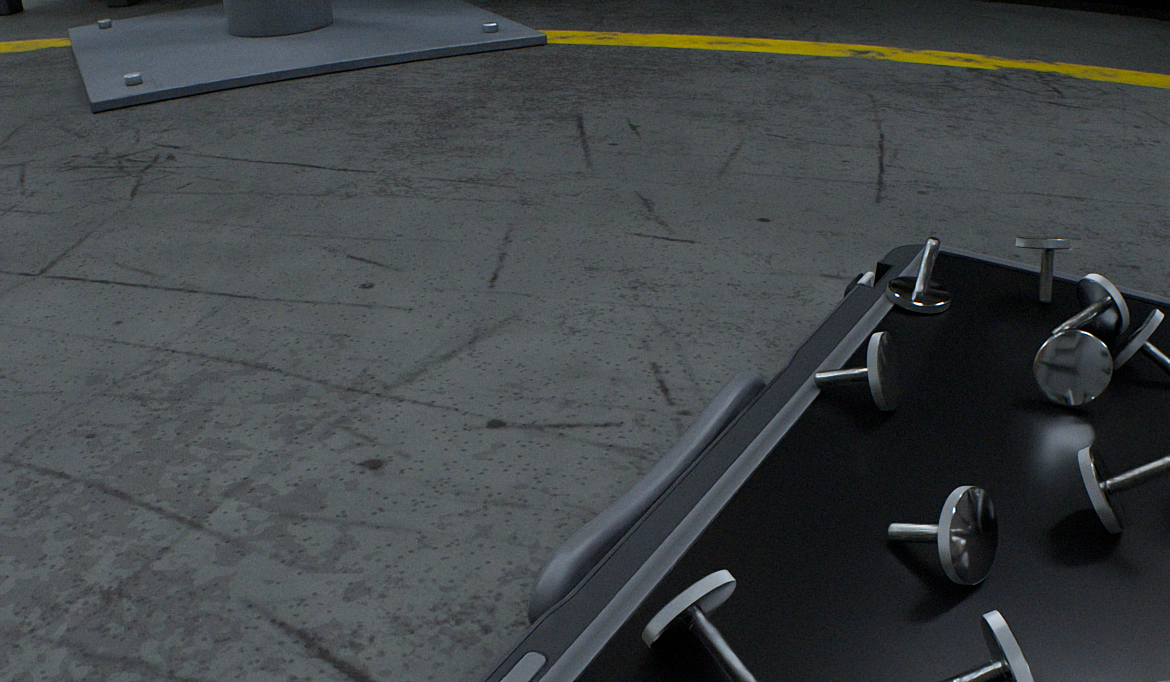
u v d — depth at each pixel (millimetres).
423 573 410
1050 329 457
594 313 593
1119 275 641
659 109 937
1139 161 837
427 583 406
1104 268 649
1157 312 408
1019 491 357
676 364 544
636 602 310
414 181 784
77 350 572
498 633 383
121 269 664
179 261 670
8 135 953
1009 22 1321
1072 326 443
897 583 319
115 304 620
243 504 449
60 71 1175
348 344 567
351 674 366
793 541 336
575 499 449
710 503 350
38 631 385
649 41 1176
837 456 375
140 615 392
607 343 563
